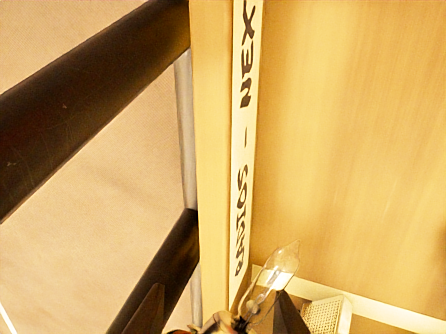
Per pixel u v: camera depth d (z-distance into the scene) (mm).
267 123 208
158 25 177
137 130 466
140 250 599
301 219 237
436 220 207
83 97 137
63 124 128
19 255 735
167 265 270
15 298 848
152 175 500
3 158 111
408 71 170
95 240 624
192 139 269
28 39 444
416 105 177
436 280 229
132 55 160
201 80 152
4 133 113
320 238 240
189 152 278
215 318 118
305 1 168
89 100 138
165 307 254
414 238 218
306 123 200
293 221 240
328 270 253
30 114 121
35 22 428
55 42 434
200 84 153
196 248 289
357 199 216
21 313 883
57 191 585
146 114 448
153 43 171
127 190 532
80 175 547
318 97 190
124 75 153
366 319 267
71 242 651
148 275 265
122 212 562
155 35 173
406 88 174
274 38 181
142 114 450
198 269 349
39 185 127
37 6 416
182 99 256
